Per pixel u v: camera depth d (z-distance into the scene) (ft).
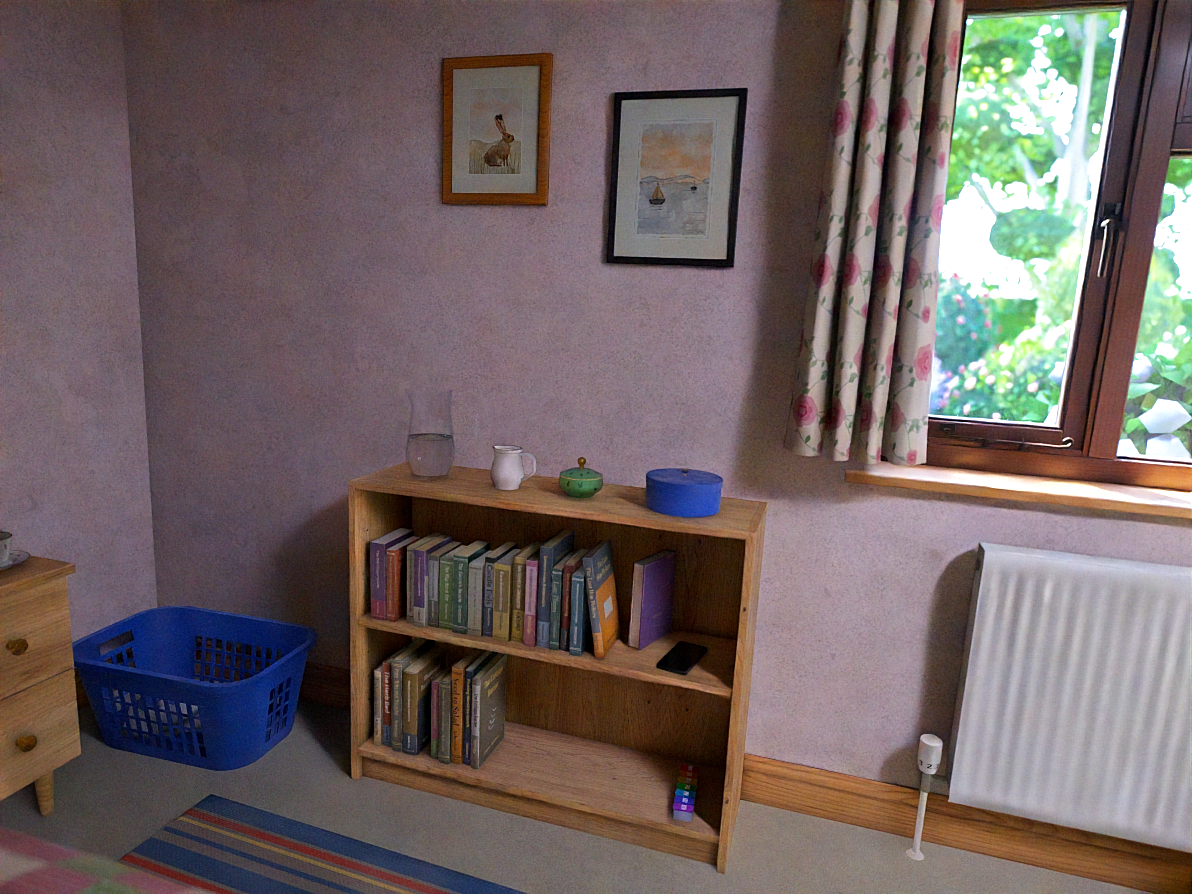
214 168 7.039
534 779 6.094
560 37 5.917
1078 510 5.382
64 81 6.622
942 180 4.856
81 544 7.218
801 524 5.972
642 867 5.598
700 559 6.132
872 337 5.115
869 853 5.861
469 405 6.658
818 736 6.207
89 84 6.839
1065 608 5.184
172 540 7.918
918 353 5.051
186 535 7.851
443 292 6.558
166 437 7.721
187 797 6.122
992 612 5.326
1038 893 5.532
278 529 7.490
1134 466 5.665
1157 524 5.251
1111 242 5.397
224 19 6.760
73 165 6.774
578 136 6.000
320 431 7.160
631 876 5.504
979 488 5.443
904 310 5.059
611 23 5.788
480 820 6.019
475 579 5.897
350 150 6.602
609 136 5.928
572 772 6.210
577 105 5.963
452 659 6.986
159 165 7.214
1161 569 5.042
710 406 6.034
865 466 5.924
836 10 5.326
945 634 5.784
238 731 6.374
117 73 7.085
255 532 7.580
